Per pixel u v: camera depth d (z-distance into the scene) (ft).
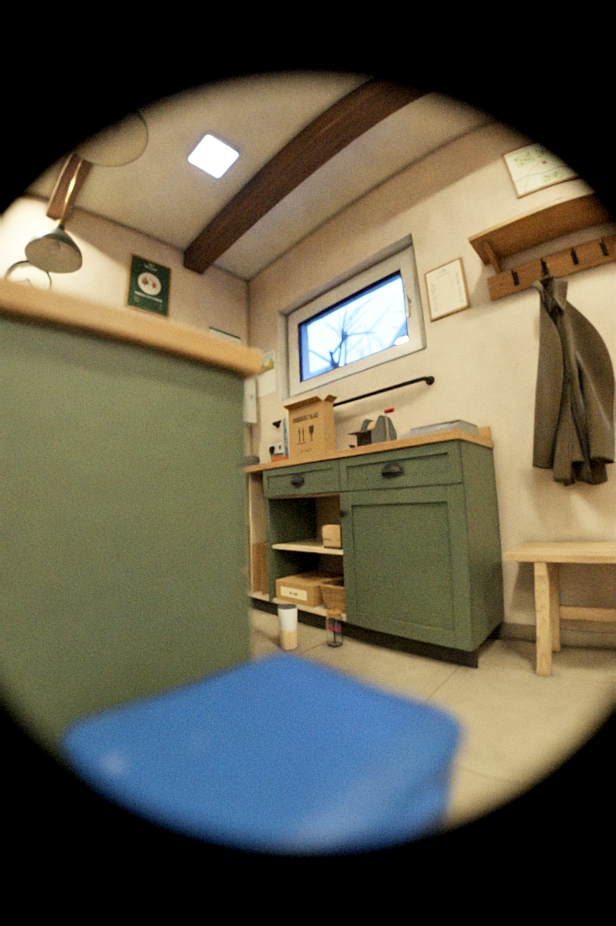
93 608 1.248
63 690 1.118
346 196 7.101
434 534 4.244
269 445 8.885
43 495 1.175
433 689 3.574
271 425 8.871
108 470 1.356
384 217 6.677
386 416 5.912
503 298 5.041
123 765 0.723
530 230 4.359
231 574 1.714
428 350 5.923
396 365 6.363
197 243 8.011
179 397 1.619
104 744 0.801
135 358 1.483
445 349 5.704
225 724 0.933
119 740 0.826
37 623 1.101
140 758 0.759
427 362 5.928
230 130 5.374
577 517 4.254
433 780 0.740
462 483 4.074
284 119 5.234
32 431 1.169
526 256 4.785
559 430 4.057
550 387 4.076
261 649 4.960
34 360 1.189
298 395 8.207
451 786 0.862
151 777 0.691
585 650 3.933
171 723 0.929
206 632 1.576
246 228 7.341
